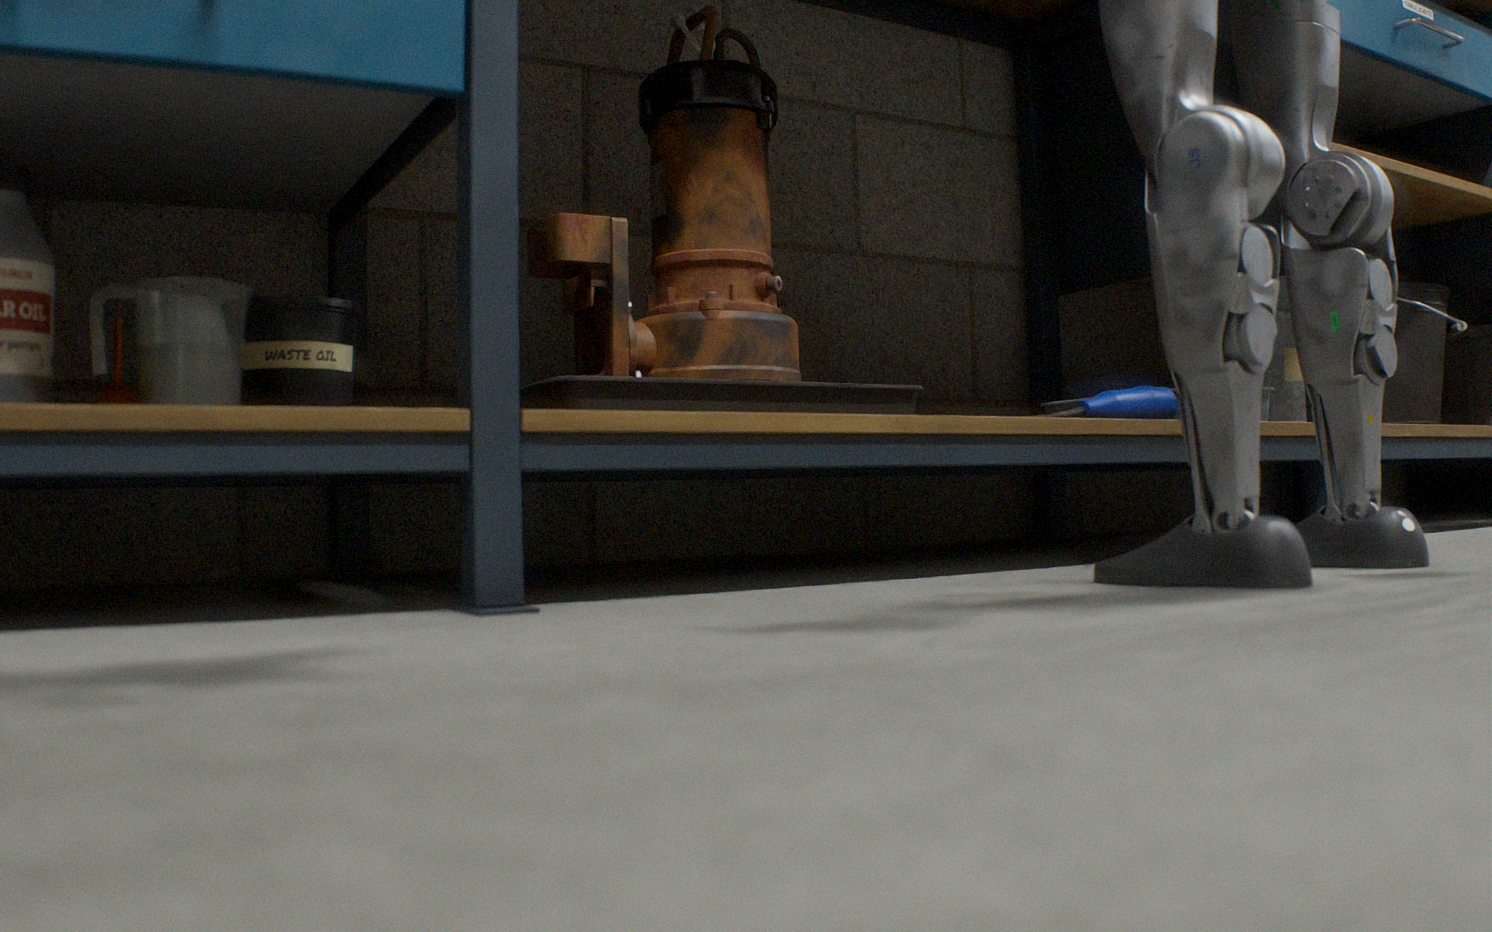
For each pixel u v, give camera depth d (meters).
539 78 1.618
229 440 0.856
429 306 1.530
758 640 0.729
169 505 1.360
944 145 1.971
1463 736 0.367
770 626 0.806
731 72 1.315
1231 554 0.966
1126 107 1.048
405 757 0.404
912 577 1.235
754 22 1.798
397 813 0.329
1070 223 1.974
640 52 1.699
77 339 1.313
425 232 1.534
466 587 0.961
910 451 1.166
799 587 1.146
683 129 1.326
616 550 1.644
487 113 0.962
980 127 2.012
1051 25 1.952
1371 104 1.900
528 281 1.599
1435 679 0.477
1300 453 1.483
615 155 1.671
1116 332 2.153
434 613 0.952
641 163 1.690
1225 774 0.343
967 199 1.989
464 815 0.327
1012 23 1.989
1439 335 1.847
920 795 0.339
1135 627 0.724
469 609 0.940
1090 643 0.659
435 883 0.266
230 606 1.036
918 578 1.218
